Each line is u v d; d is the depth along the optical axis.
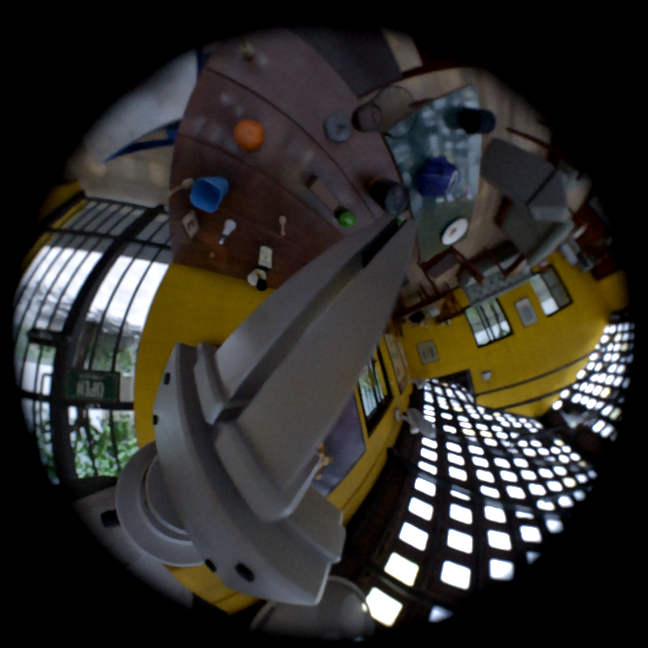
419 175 0.267
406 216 0.317
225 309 0.483
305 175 0.191
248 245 0.344
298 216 0.299
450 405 1.975
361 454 0.692
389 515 0.365
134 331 1.156
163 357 0.248
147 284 0.695
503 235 0.712
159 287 0.273
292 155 0.139
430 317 2.169
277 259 0.439
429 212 0.470
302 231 0.352
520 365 1.077
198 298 0.399
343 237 0.401
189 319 0.353
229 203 0.200
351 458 0.618
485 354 1.852
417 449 1.013
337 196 0.256
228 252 0.339
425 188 0.307
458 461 0.672
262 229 0.308
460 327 2.418
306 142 0.116
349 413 0.782
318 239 0.395
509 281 1.033
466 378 3.210
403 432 1.306
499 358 1.550
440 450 0.920
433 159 0.184
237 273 0.440
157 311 0.259
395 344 2.796
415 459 0.877
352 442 0.687
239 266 0.412
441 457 0.790
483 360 1.875
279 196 0.229
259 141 0.085
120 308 0.632
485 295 1.502
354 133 0.099
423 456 0.909
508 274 0.753
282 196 0.231
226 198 0.185
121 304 0.609
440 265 1.004
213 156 0.084
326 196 0.214
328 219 0.325
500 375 1.465
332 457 0.537
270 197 0.225
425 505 0.362
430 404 1.998
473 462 0.559
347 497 0.461
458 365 2.366
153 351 0.225
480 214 0.595
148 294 0.798
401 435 1.258
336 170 0.186
